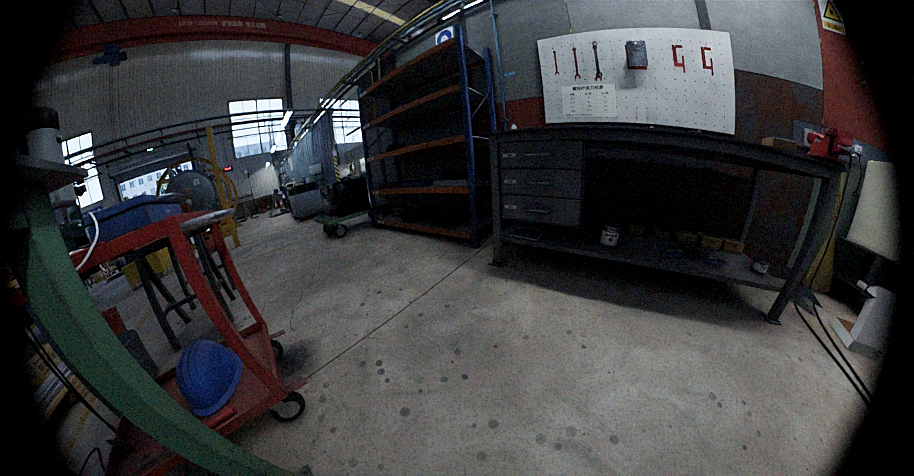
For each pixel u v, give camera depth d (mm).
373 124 1861
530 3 953
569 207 926
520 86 1361
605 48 840
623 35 716
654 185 1030
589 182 1347
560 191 927
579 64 1007
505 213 1169
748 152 283
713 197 744
